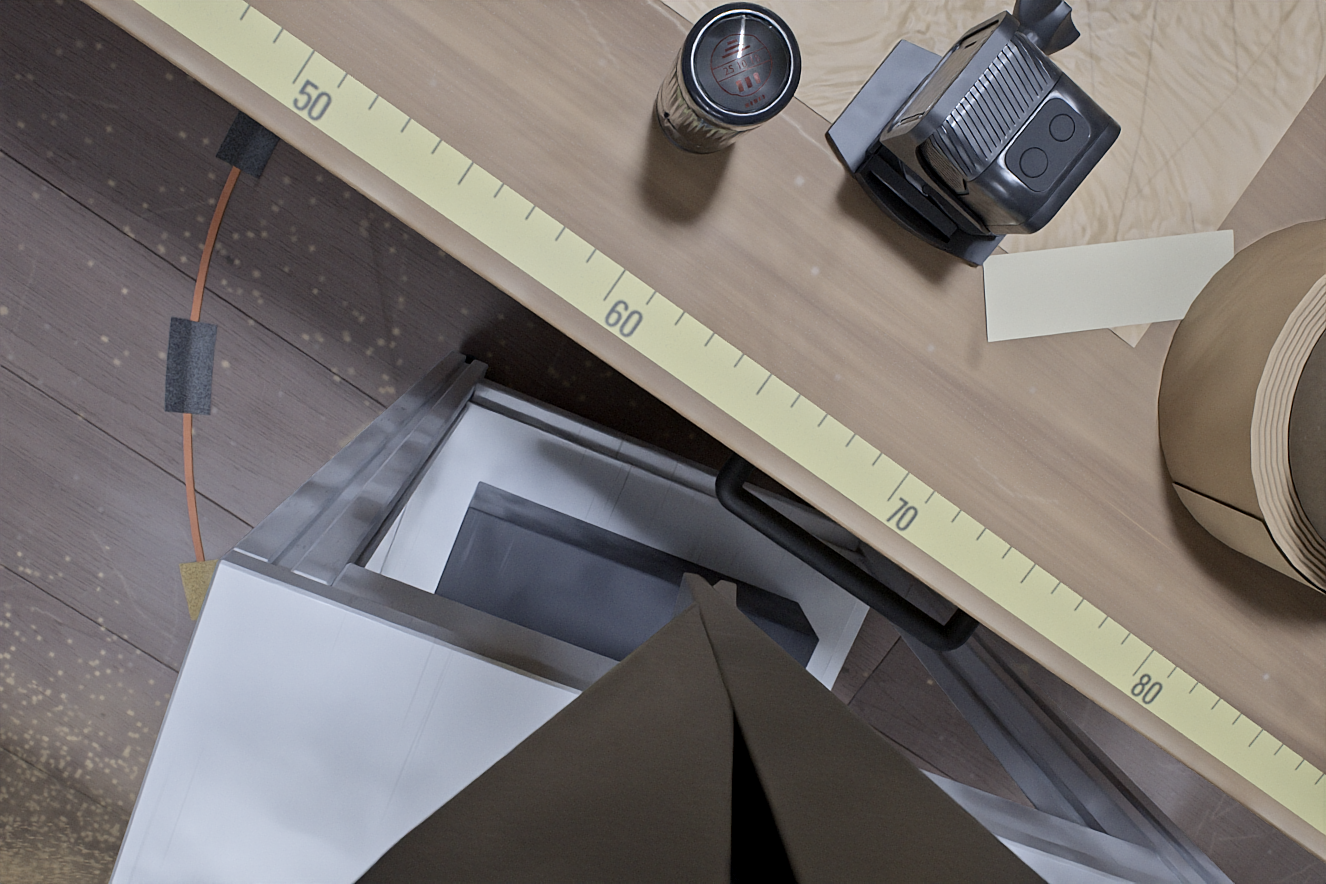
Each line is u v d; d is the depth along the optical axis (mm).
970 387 313
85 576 1167
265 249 1115
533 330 1153
